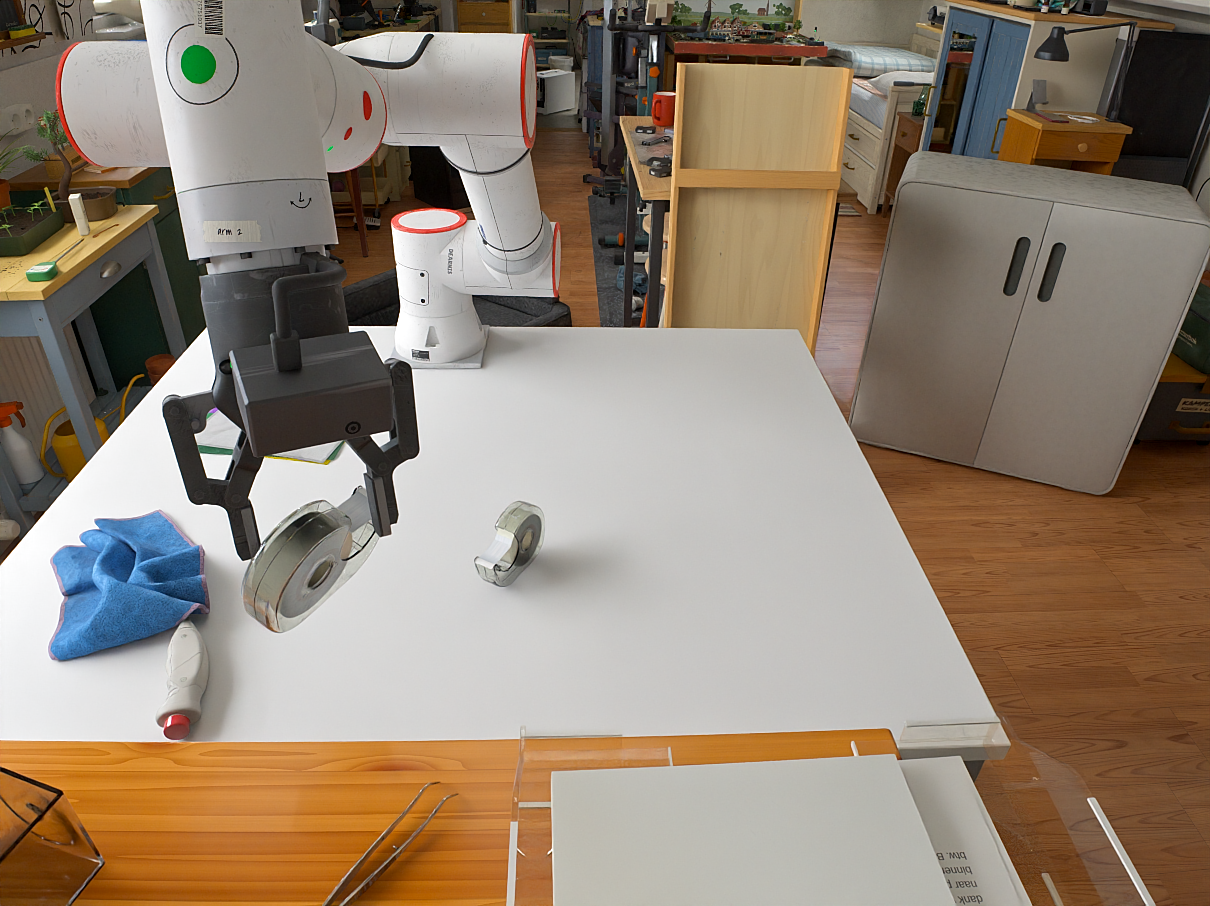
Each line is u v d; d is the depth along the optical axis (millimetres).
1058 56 2991
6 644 807
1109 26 2978
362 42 836
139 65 487
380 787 553
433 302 1280
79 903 476
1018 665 1916
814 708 768
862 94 5065
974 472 2597
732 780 403
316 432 381
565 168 5608
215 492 451
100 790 542
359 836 522
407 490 1046
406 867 505
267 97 400
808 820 385
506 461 1105
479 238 1208
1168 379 2525
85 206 2025
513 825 335
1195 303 2560
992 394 2456
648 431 1176
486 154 901
